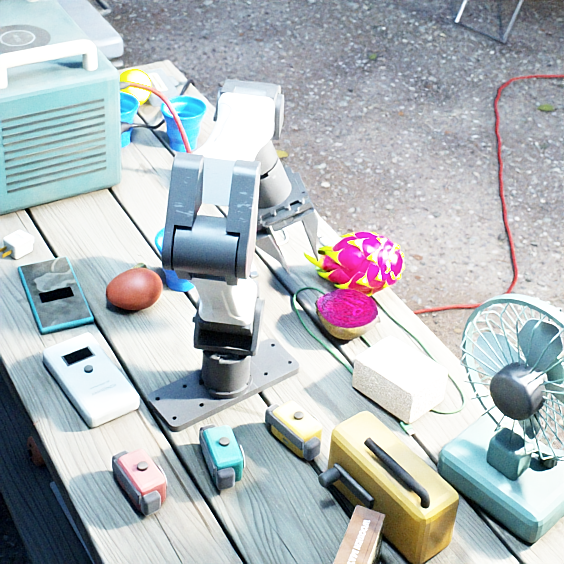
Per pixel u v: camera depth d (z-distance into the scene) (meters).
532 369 1.242
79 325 1.553
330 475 1.293
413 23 4.362
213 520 1.291
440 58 4.122
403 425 1.432
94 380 1.434
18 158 1.708
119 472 1.301
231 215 1.168
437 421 1.451
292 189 1.487
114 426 1.403
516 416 1.248
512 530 1.298
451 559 1.269
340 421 1.439
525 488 1.302
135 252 1.707
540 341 1.256
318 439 1.366
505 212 3.268
